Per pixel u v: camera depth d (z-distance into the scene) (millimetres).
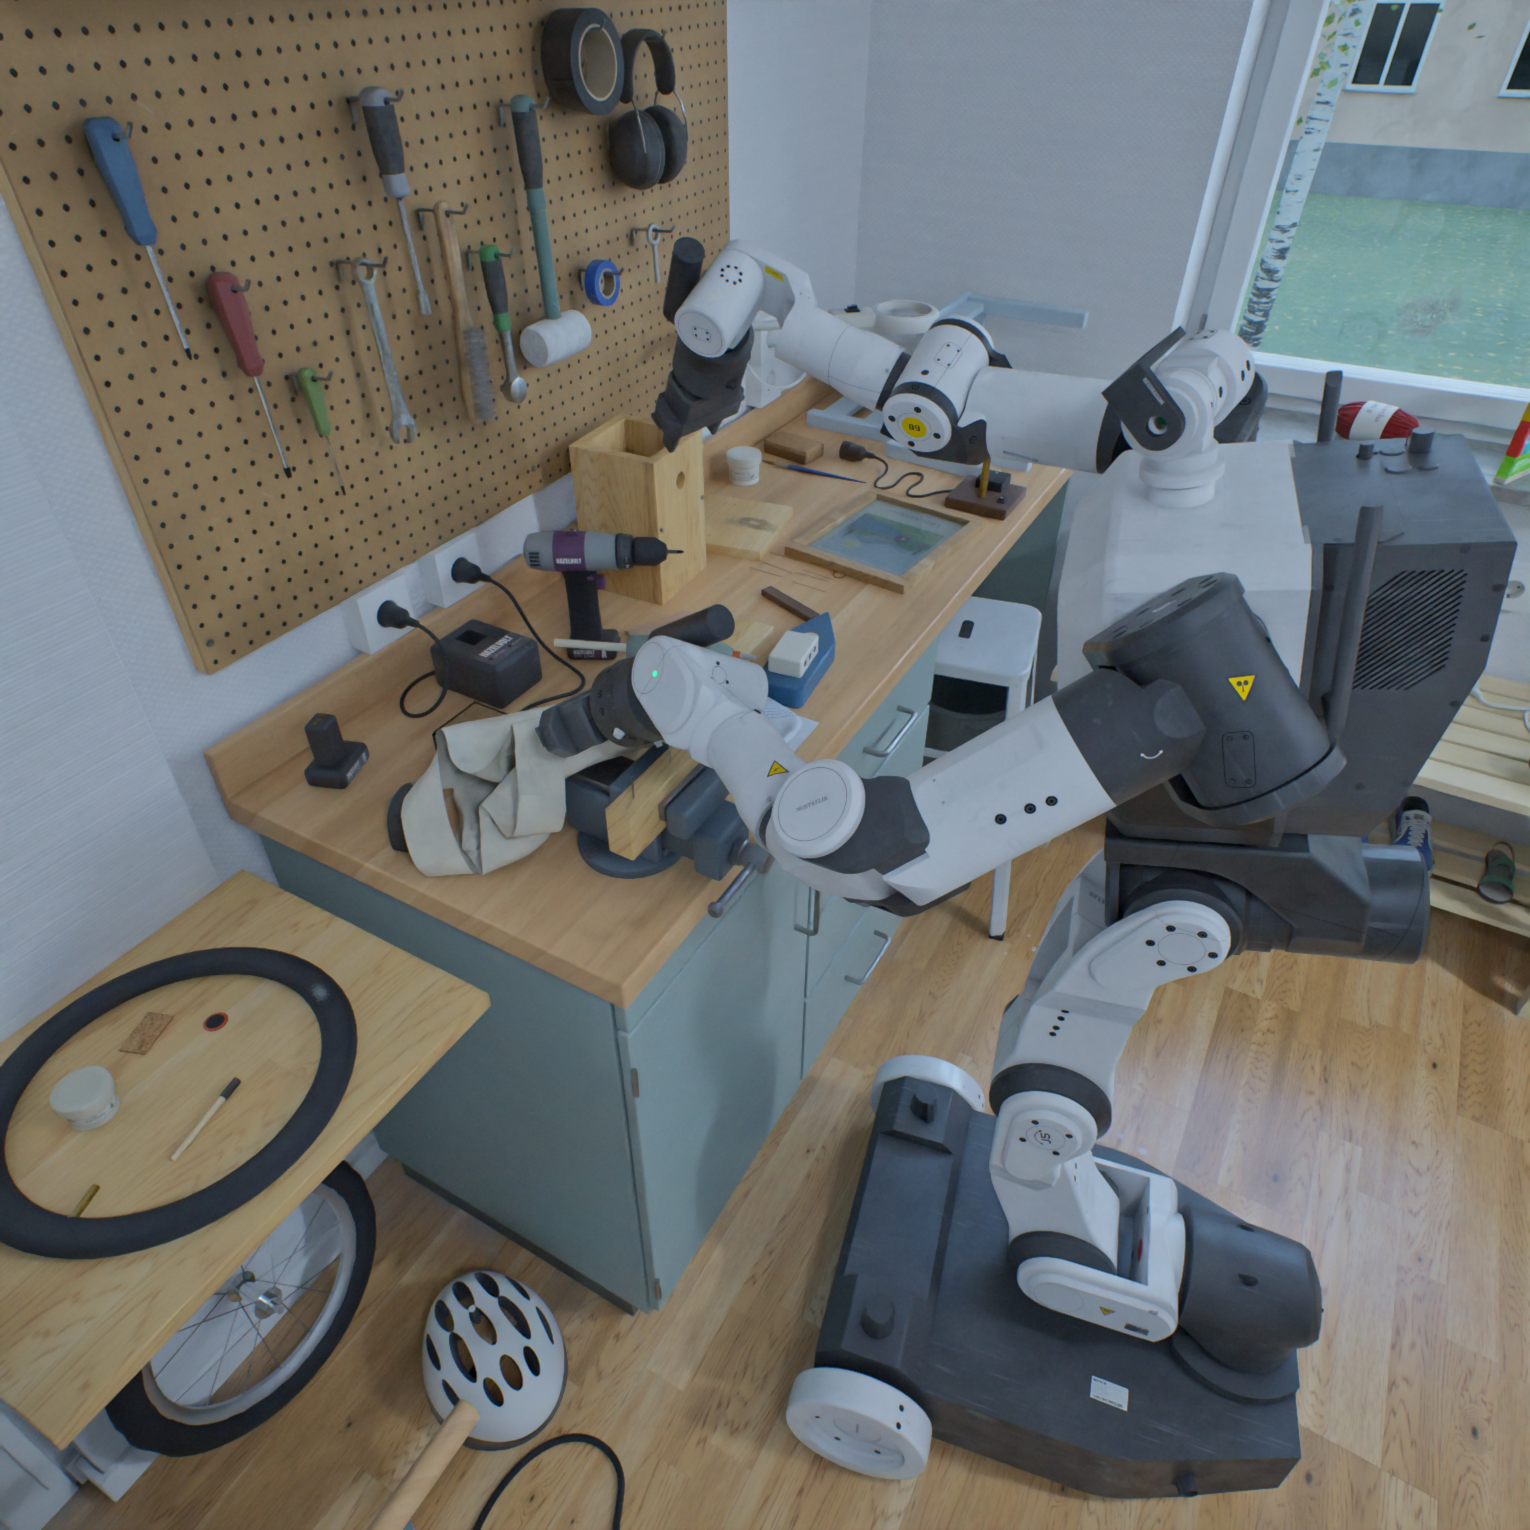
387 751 1416
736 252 1169
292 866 1400
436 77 1291
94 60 978
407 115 1272
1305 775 679
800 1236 1807
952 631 2100
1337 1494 1533
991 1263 1603
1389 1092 2040
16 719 1058
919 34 2152
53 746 1098
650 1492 1522
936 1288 1562
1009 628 2109
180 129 1057
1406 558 755
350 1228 1659
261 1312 1518
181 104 1051
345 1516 1502
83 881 1174
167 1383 1545
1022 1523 1498
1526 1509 1527
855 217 2388
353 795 1345
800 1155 1922
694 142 1760
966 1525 1495
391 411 1381
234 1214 1000
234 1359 1637
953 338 1121
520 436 1608
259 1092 1101
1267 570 770
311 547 1337
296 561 1324
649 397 1867
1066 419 1069
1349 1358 1672
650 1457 1555
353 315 1288
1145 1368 1494
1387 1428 1599
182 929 1275
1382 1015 2181
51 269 996
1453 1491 1541
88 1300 942
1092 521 905
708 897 1231
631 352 1782
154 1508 1513
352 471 1356
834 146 2211
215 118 1082
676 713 924
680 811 1134
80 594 1073
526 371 1576
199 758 1323
